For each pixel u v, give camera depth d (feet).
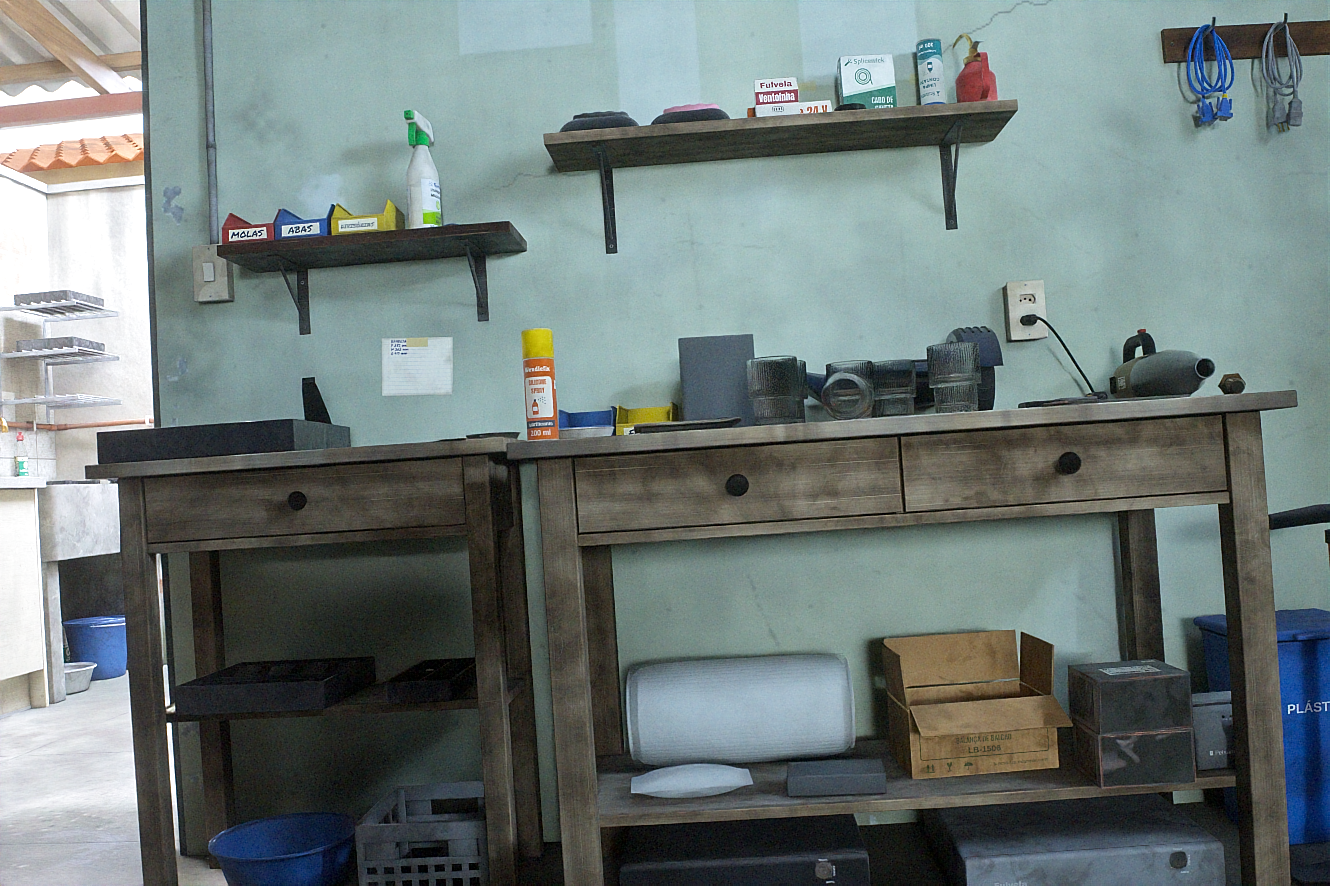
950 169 7.390
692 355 6.508
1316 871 5.754
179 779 7.490
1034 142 7.381
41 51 14.217
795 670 6.501
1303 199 7.295
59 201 17.126
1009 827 6.063
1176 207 7.329
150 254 7.610
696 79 7.486
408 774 7.422
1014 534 7.308
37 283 16.786
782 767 6.451
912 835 7.012
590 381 7.453
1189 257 7.315
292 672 7.008
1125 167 7.351
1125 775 5.555
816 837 6.142
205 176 7.606
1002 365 6.644
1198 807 7.090
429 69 7.564
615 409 7.056
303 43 7.607
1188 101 7.347
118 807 8.779
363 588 7.473
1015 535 7.307
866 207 7.413
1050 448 5.532
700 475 5.599
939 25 7.431
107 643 15.696
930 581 7.321
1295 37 7.283
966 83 6.899
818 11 7.467
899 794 5.753
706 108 6.983
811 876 5.824
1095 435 5.525
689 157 7.348
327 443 6.911
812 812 5.683
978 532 7.318
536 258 7.493
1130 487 5.510
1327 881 5.616
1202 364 7.291
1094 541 7.285
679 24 7.503
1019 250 7.363
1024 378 7.336
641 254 7.465
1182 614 7.246
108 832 8.090
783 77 7.463
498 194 7.517
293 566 7.497
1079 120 7.373
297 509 6.290
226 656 7.497
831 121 6.786
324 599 7.481
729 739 6.389
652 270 7.459
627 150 7.099
